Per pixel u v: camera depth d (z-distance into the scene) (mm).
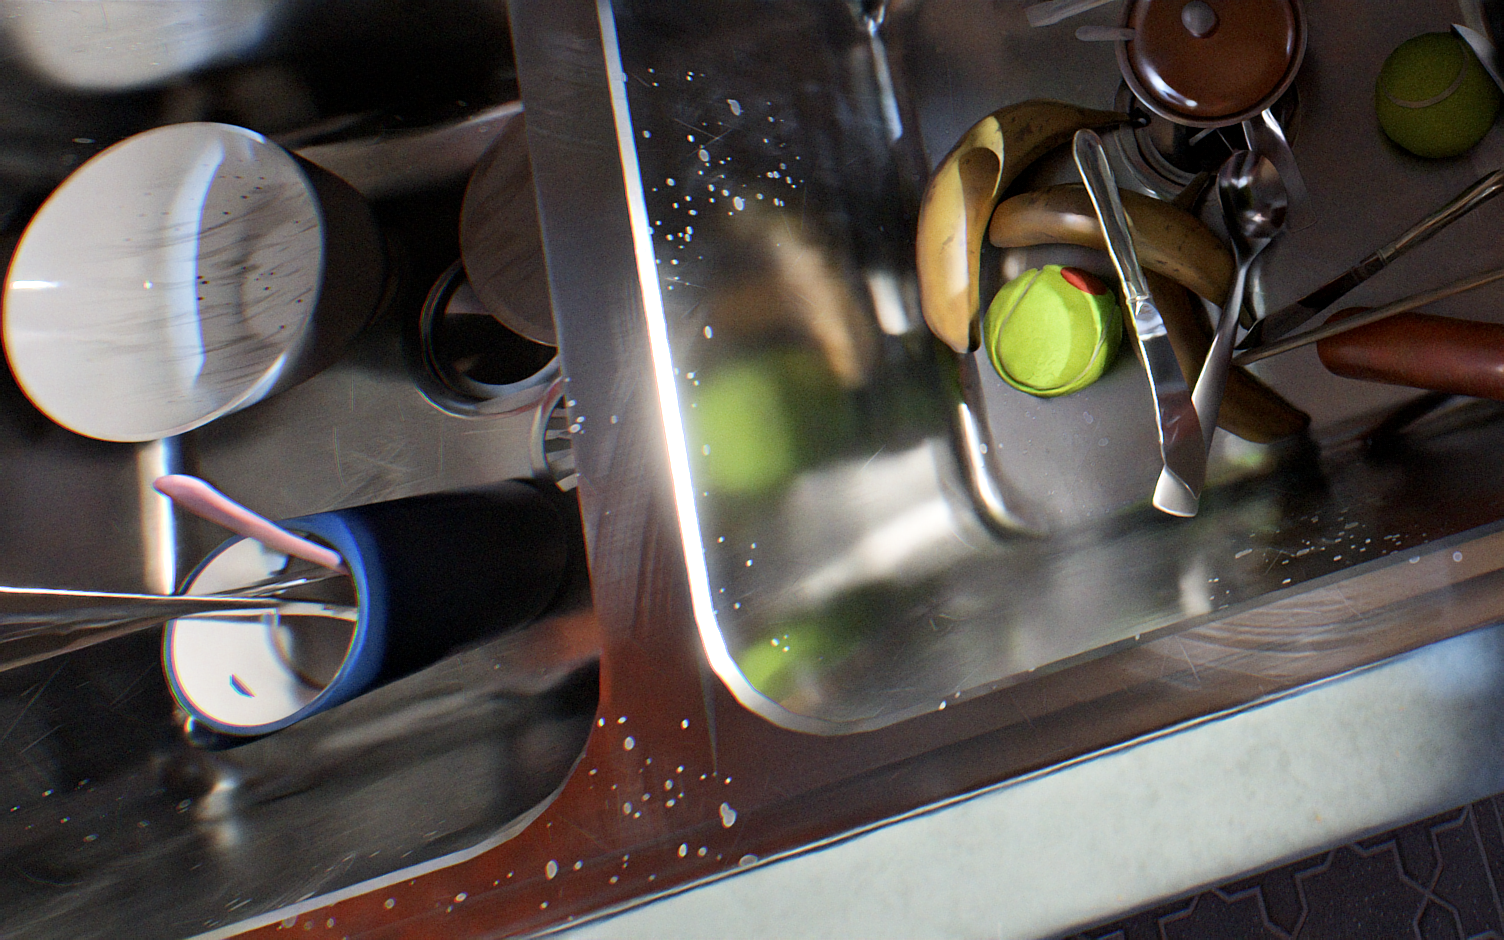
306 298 454
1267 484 432
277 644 380
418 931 265
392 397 460
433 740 420
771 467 326
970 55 487
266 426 457
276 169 446
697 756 274
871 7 478
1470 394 369
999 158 442
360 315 428
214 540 447
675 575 282
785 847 268
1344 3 492
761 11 400
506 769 344
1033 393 412
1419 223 459
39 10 345
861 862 271
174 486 294
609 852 269
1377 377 409
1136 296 389
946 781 271
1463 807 1028
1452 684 278
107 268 426
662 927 268
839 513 353
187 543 443
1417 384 391
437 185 477
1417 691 278
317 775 420
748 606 297
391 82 454
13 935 325
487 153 459
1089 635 295
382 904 267
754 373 331
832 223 404
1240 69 420
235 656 366
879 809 269
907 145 475
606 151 305
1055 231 422
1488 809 1028
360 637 350
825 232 398
